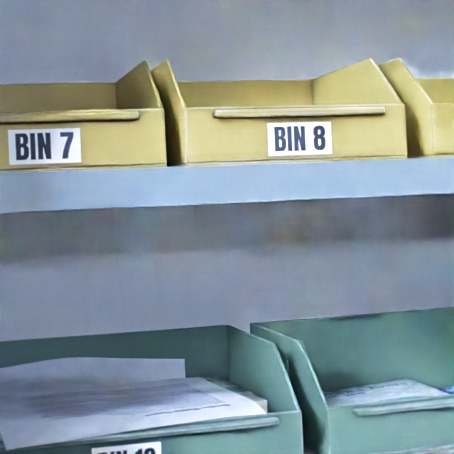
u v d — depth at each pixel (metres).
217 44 1.511
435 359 1.556
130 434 1.117
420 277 1.596
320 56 1.552
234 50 1.518
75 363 1.413
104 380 1.410
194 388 1.311
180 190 1.124
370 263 1.575
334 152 1.187
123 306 1.479
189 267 1.503
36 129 1.100
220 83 1.468
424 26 1.596
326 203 1.556
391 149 1.205
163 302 1.493
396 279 1.586
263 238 1.531
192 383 1.345
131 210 1.481
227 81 1.470
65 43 1.455
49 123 1.104
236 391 1.281
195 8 1.503
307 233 1.549
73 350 1.417
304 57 1.546
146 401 1.238
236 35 1.519
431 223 1.601
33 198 1.084
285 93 1.492
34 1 1.443
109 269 1.473
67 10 1.455
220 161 1.153
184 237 1.501
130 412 1.177
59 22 1.453
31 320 1.445
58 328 1.455
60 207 1.091
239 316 1.523
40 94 1.403
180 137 1.169
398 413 1.210
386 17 1.579
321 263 1.555
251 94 1.479
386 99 1.251
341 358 1.517
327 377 1.512
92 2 1.464
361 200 1.570
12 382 1.372
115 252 1.475
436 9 1.601
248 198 1.144
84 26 1.462
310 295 1.551
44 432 1.110
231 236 1.519
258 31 1.527
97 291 1.469
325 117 1.184
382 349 1.534
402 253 1.588
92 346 1.424
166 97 1.232
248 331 1.526
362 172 1.178
